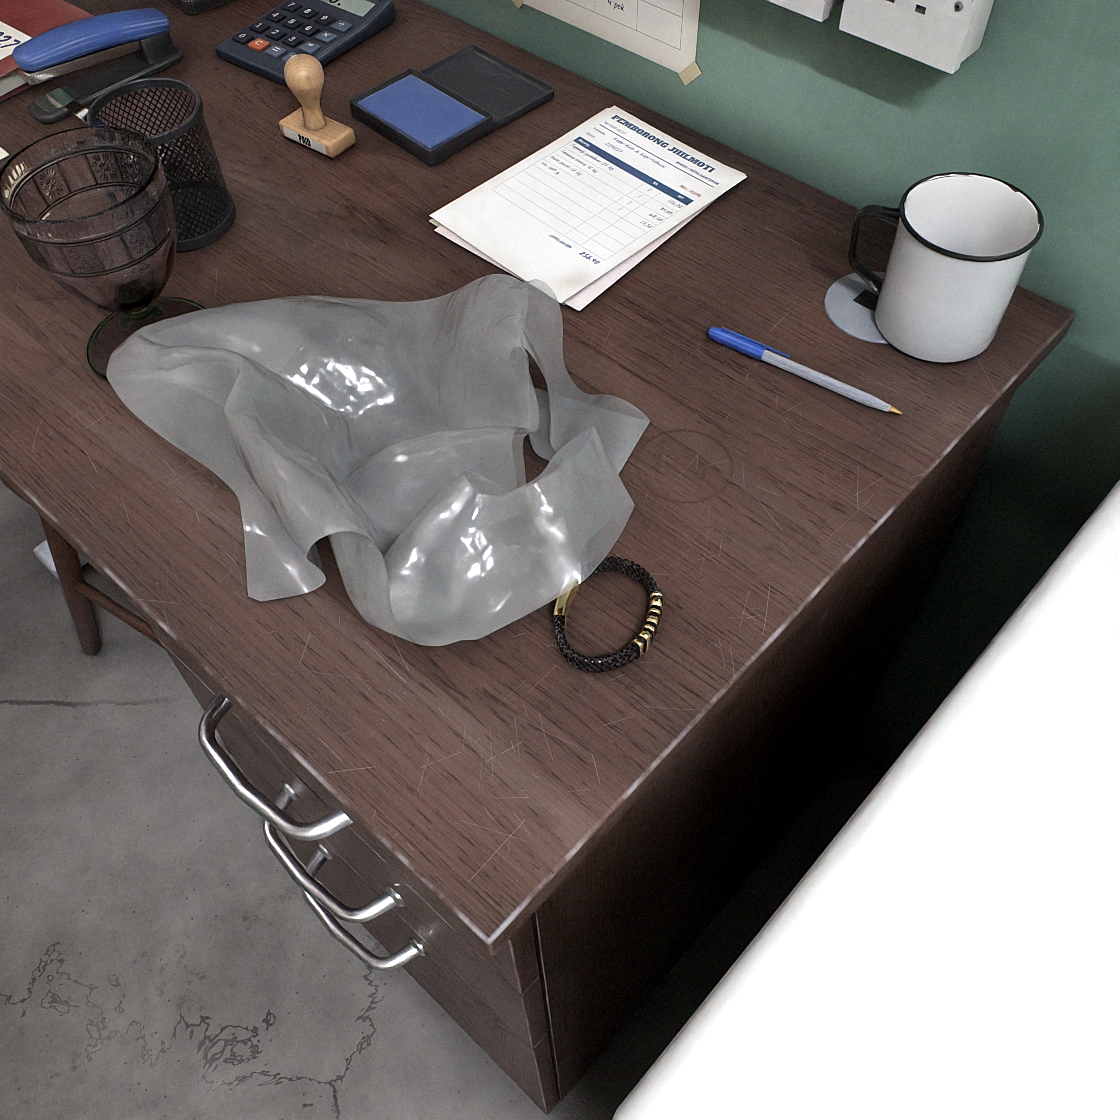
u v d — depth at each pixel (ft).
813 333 2.475
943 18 2.163
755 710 2.410
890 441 2.276
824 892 1.364
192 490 2.252
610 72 3.058
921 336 2.351
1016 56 2.228
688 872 2.964
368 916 2.634
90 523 2.208
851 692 3.407
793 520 2.161
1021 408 2.788
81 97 3.100
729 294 2.561
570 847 1.777
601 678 1.962
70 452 2.325
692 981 3.965
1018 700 1.511
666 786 2.160
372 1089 3.782
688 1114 1.218
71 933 4.132
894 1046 1.253
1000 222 2.344
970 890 1.357
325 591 2.092
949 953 1.313
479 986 2.661
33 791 4.483
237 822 4.378
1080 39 2.119
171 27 3.368
